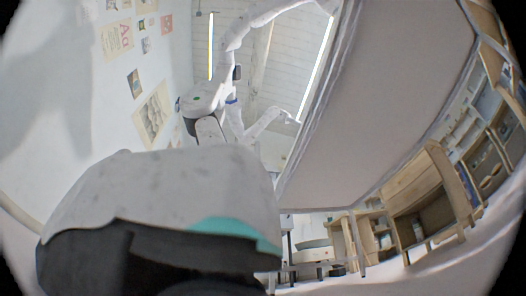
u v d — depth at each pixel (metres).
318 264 0.969
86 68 0.613
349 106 0.547
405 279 0.377
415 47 0.328
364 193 1.138
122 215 0.151
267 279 1.654
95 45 0.620
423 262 0.470
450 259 0.233
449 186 0.499
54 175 0.446
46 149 0.389
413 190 0.726
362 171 0.883
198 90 0.680
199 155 0.223
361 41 0.366
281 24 2.001
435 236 0.484
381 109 0.544
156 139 1.865
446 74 0.353
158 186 0.186
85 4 0.358
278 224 0.261
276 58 2.412
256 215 0.178
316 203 1.216
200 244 0.140
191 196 0.174
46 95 0.344
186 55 2.389
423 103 0.490
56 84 0.401
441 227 0.631
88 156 0.764
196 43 2.477
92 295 0.065
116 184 0.191
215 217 0.154
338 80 0.437
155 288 0.153
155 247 0.131
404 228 0.828
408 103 0.505
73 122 0.599
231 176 0.191
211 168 0.202
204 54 2.611
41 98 0.311
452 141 1.617
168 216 0.155
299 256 1.580
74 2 0.266
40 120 0.329
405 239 0.765
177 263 0.122
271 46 2.288
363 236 1.839
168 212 0.158
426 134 0.613
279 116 1.231
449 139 1.694
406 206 0.781
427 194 0.638
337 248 1.999
